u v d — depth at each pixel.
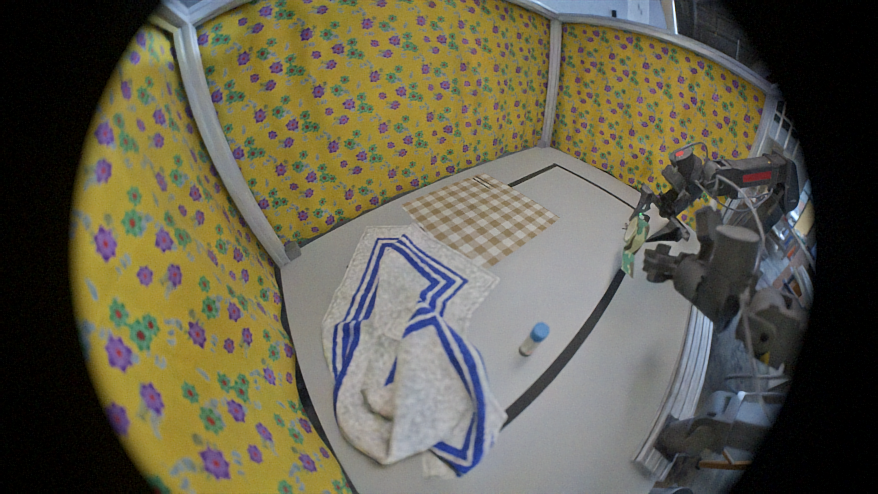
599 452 0.191
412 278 0.469
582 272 0.447
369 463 0.222
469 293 0.434
